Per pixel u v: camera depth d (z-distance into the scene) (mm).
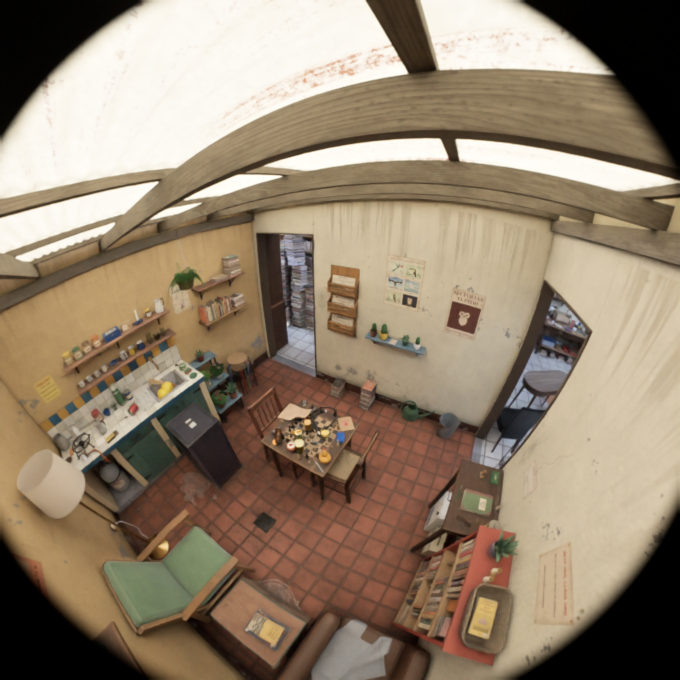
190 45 124
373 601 1246
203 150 429
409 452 2711
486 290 2077
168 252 2209
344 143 324
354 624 895
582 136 126
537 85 123
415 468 2506
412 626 851
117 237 1019
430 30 127
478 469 1499
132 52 99
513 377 2200
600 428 566
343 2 99
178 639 610
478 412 2703
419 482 2339
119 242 1650
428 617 727
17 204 215
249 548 1663
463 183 720
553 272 1448
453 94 186
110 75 114
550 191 540
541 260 1626
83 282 1424
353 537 1834
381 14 94
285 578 1437
